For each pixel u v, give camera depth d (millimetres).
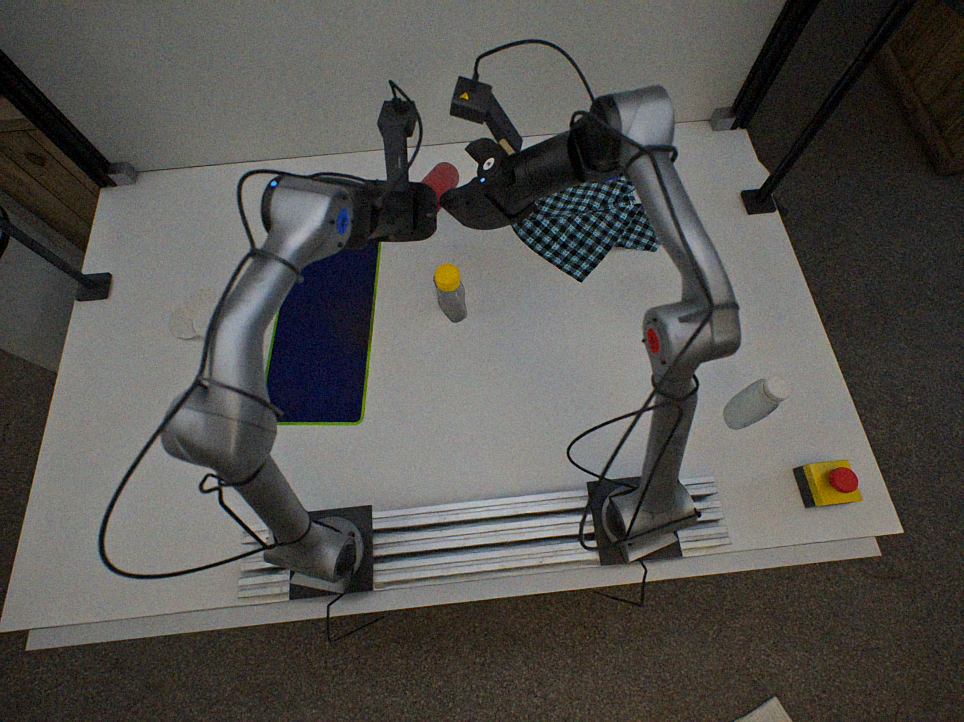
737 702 1457
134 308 1043
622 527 716
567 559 820
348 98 1056
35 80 952
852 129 2257
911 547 1604
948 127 2105
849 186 2139
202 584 844
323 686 1490
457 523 873
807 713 1444
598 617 1545
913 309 1918
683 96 1138
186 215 1130
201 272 1073
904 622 1526
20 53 904
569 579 839
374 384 971
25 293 1399
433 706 1466
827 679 1475
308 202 474
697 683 1476
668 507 694
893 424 1754
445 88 1057
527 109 1128
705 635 1522
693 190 1131
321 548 691
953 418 1758
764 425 928
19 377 1876
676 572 841
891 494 1666
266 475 513
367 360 987
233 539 869
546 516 875
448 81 1043
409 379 974
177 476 912
